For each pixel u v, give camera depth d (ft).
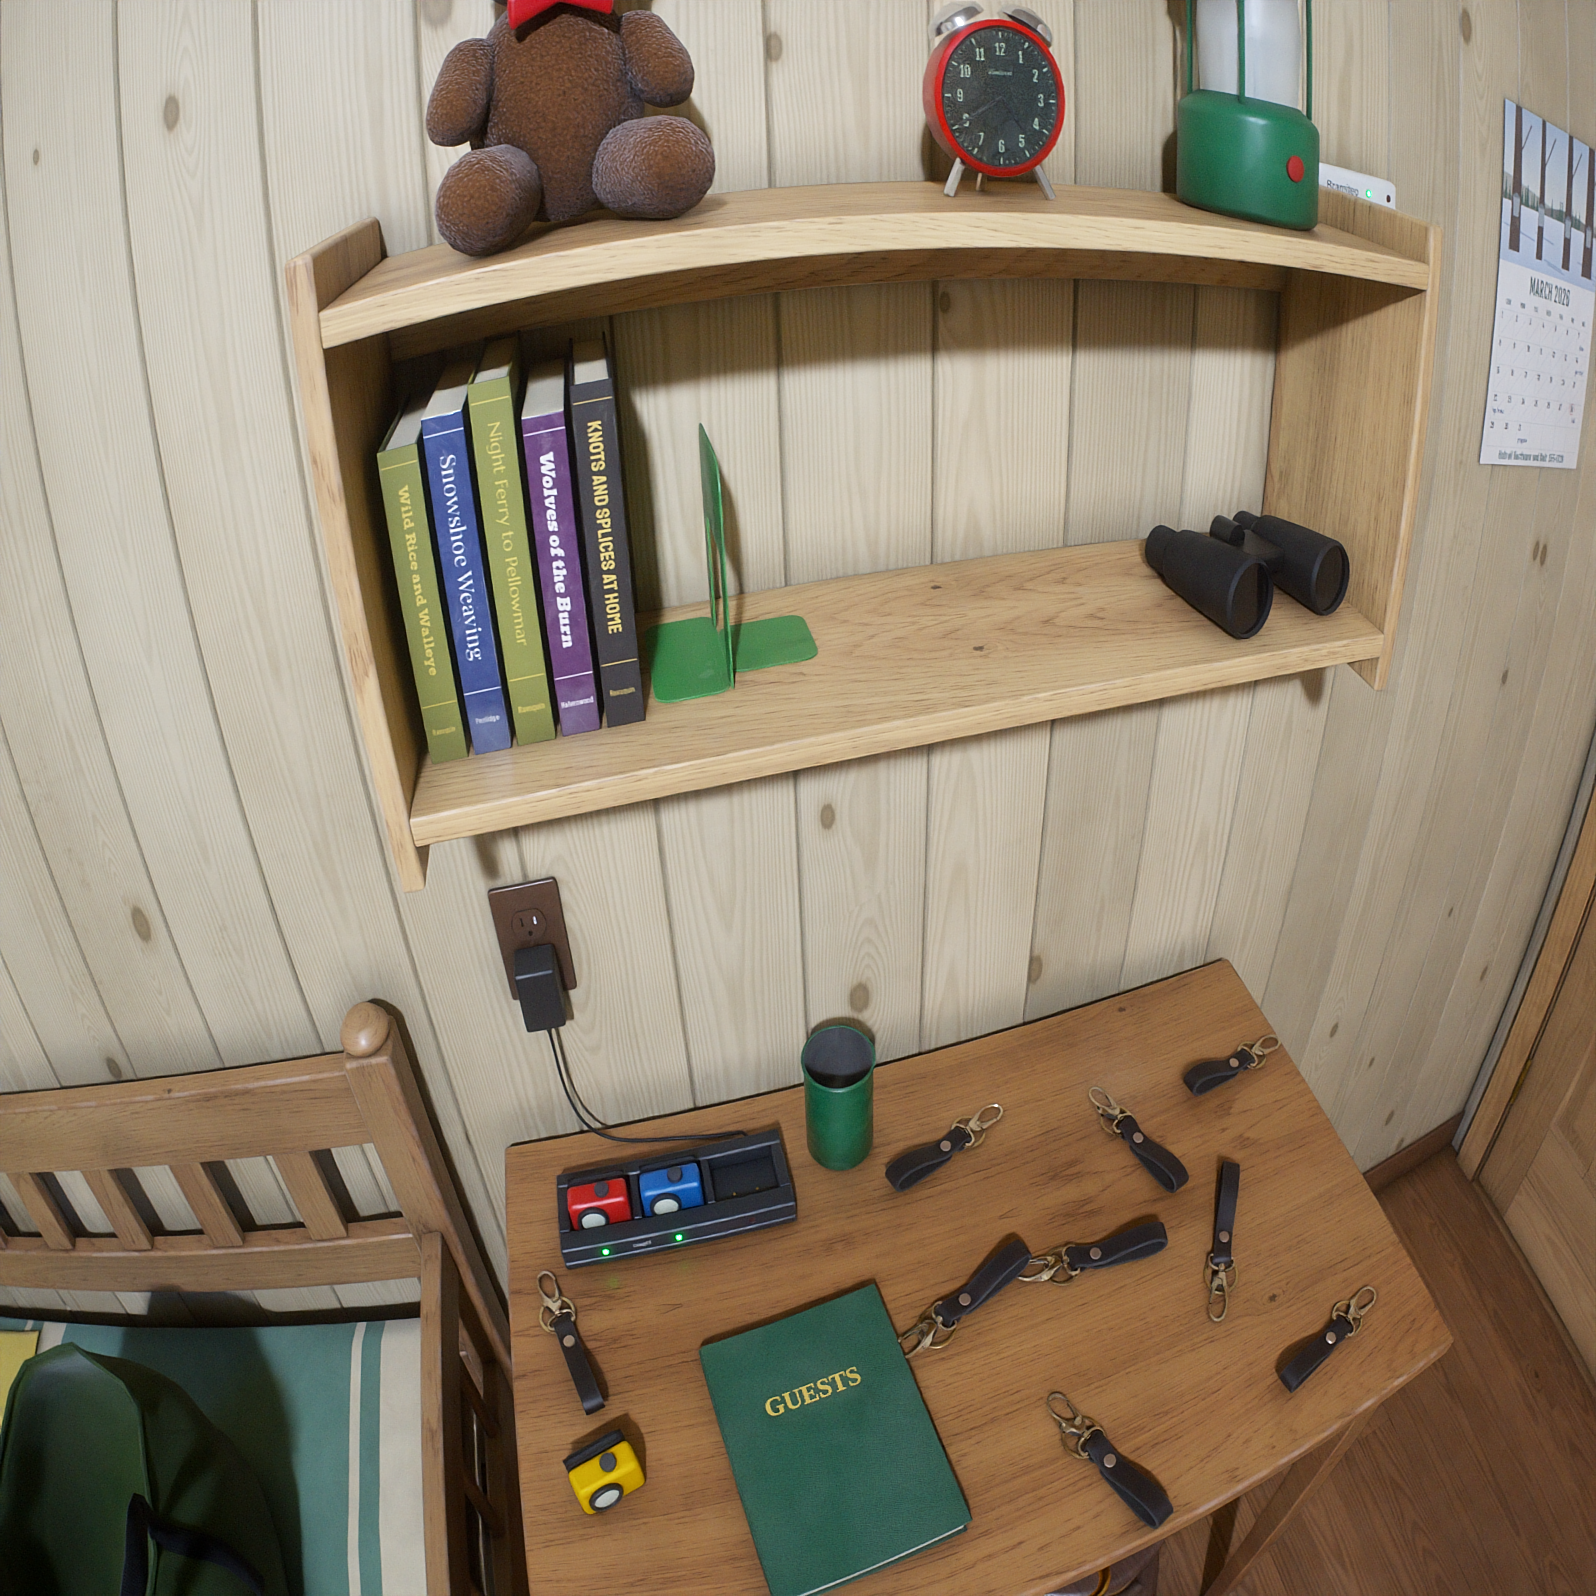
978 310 2.551
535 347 2.317
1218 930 3.905
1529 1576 3.315
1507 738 3.995
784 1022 3.499
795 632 2.553
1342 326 2.439
